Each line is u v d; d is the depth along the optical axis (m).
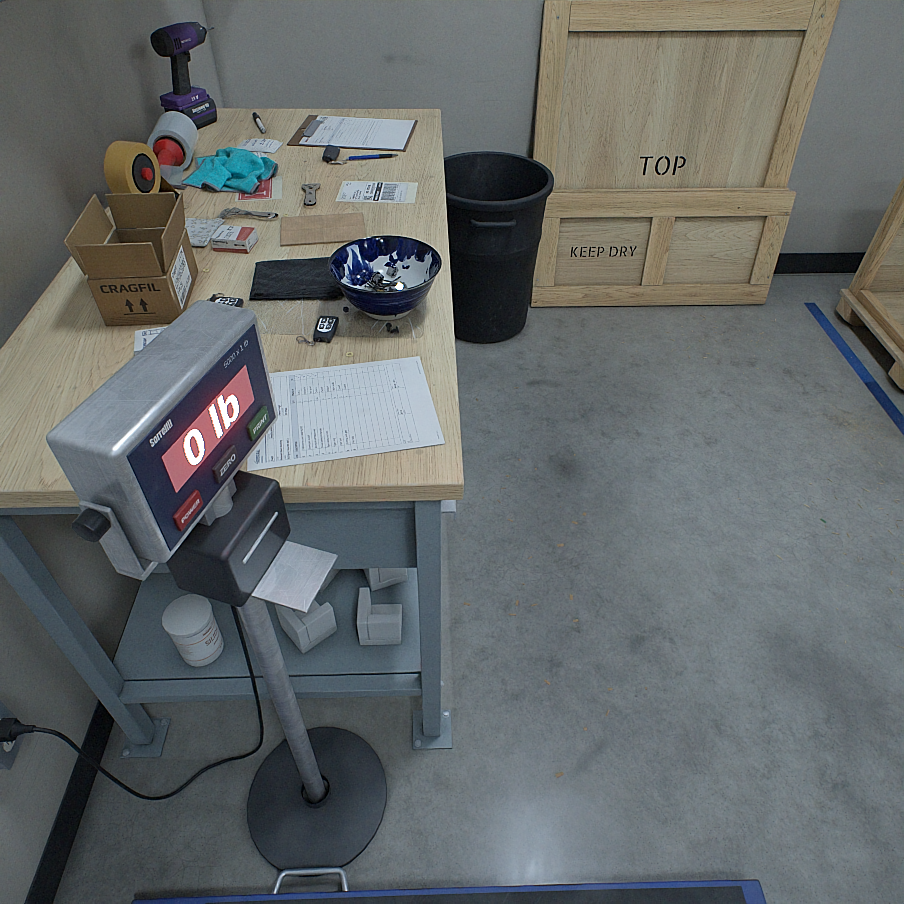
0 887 1.181
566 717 1.604
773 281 3.053
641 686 1.661
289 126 1.886
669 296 2.871
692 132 2.584
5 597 1.198
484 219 2.292
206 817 1.443
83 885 1.355
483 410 2.400
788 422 2.367
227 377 0.703
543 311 2.863
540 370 2.569
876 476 2.182
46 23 1.361
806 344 2.704
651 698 1.639
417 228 1.455
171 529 0.670
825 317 2.844
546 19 2.343
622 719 1.602
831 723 1.601
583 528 2.017
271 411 0.810
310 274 1.291
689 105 2.530
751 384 2.518
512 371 2.564
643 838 1.421
